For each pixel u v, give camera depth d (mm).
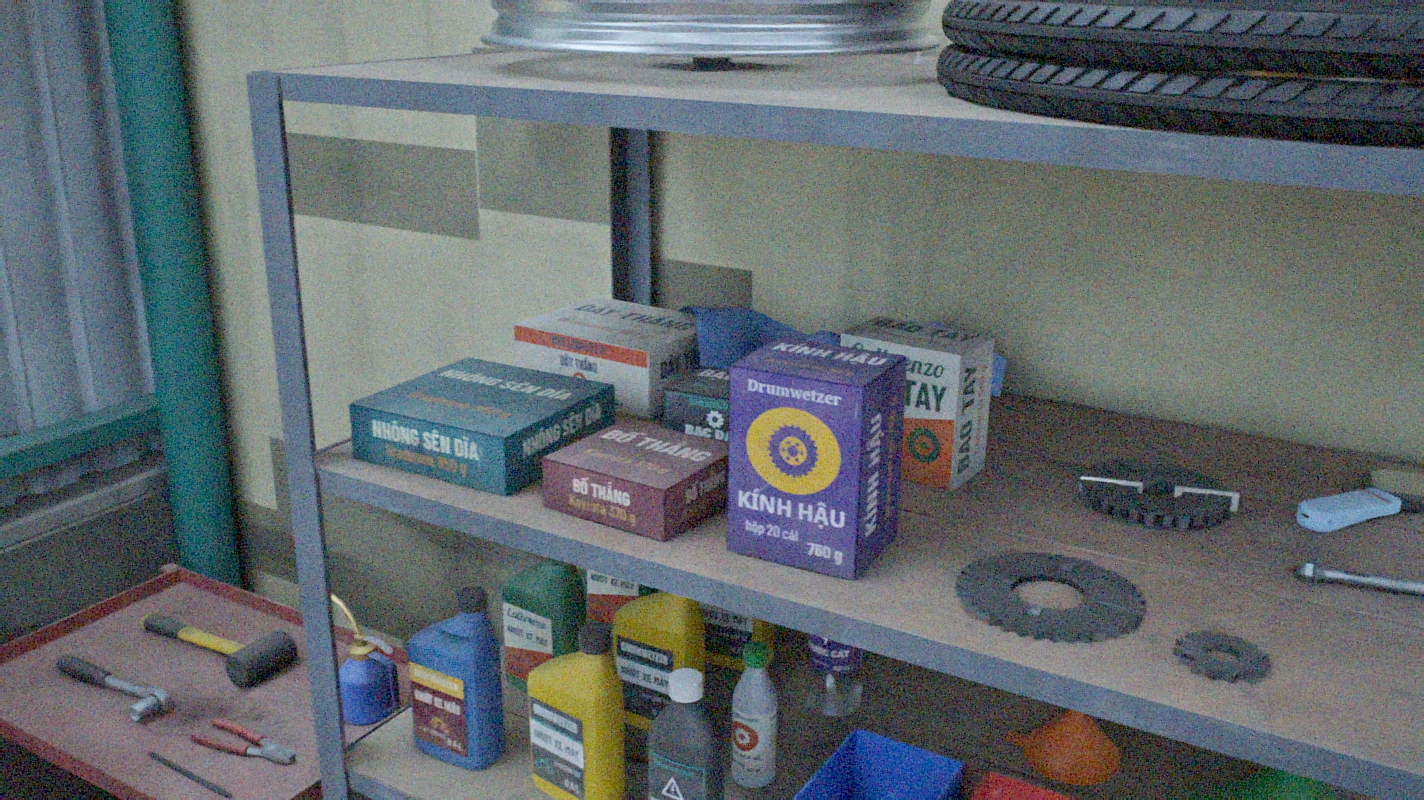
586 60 1356
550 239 1869
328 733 1401
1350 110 729
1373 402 1351
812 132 906
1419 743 843
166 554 2416
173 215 2180
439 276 2005
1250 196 1359
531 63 1310
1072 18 828
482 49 1839
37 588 2195
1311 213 1333
